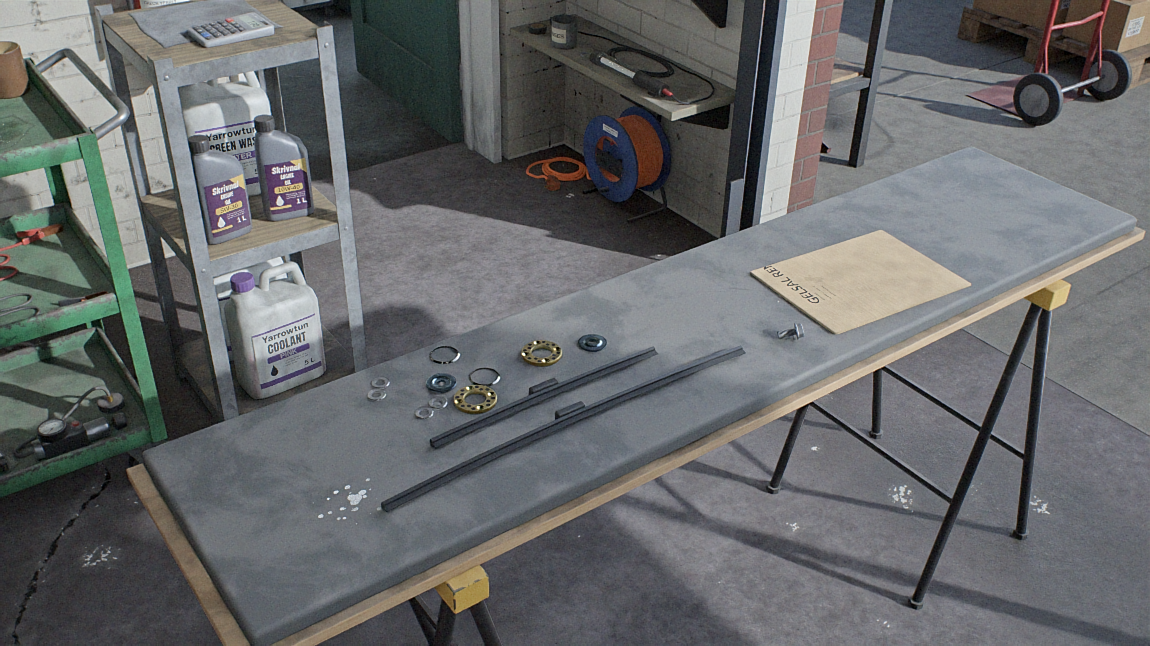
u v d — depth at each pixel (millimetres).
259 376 2567
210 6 2374
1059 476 2587
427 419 1535
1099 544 2405
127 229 3220
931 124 4254
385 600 1304
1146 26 4548
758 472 2580
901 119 4289
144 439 2419
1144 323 3131
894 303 1795
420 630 2177
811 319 1760
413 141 4045
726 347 1692
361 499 1401
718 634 2182
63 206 2530
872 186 2151
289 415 1537
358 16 4397
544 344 1679
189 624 2179
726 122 3272
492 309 3131
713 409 1565
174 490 1409
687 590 2275
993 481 2568
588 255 3389
